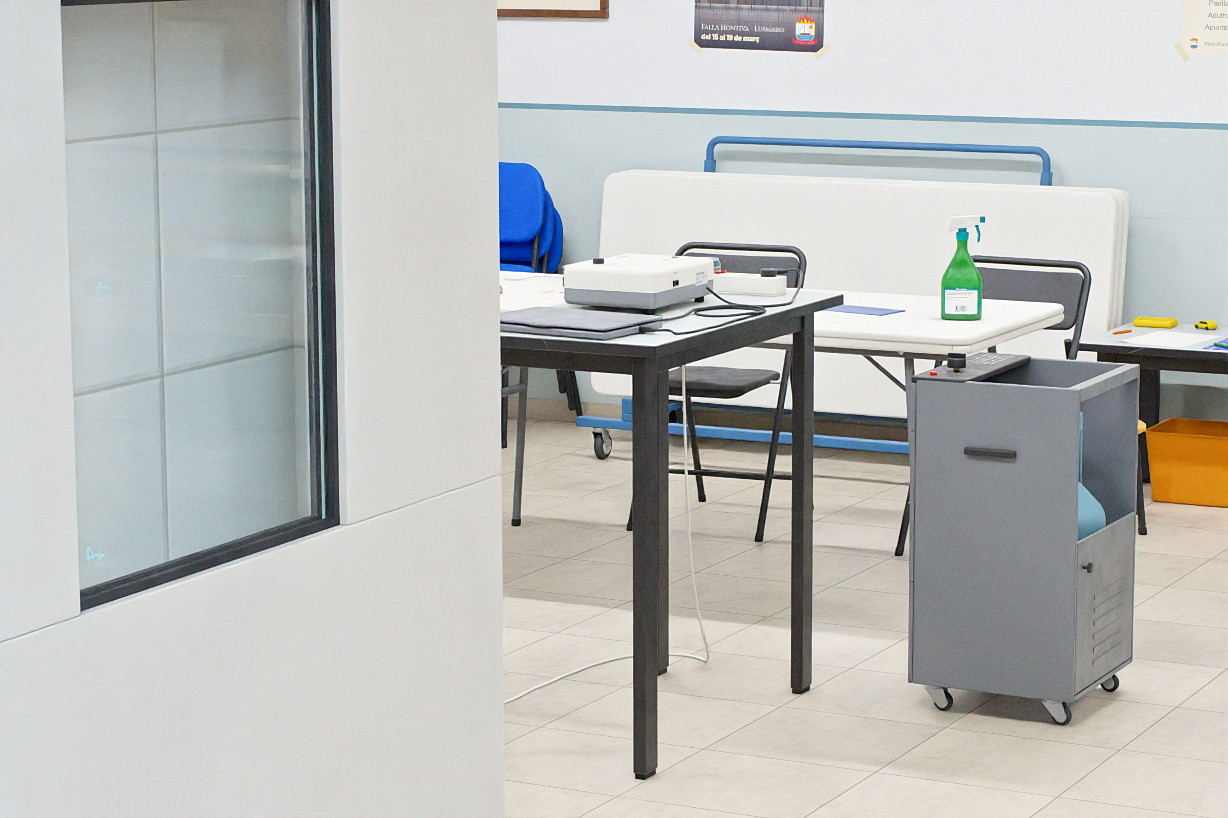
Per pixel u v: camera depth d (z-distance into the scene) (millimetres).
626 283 6587
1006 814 6096
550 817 6086
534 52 10675
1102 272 9509
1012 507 6696
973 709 6900
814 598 8023
